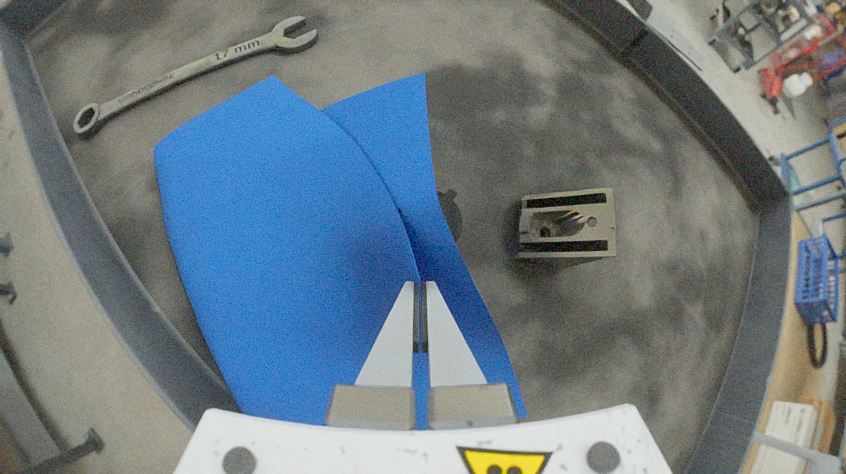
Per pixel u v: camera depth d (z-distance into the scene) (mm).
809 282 1037
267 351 123
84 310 731
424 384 150
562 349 177
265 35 196
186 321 143
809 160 2086
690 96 258
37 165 108
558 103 232
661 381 181
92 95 164
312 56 205
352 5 227
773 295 194
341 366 135
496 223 192
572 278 191
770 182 239
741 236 242
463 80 221
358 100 150
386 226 121
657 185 231
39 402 572
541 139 218
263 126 152
